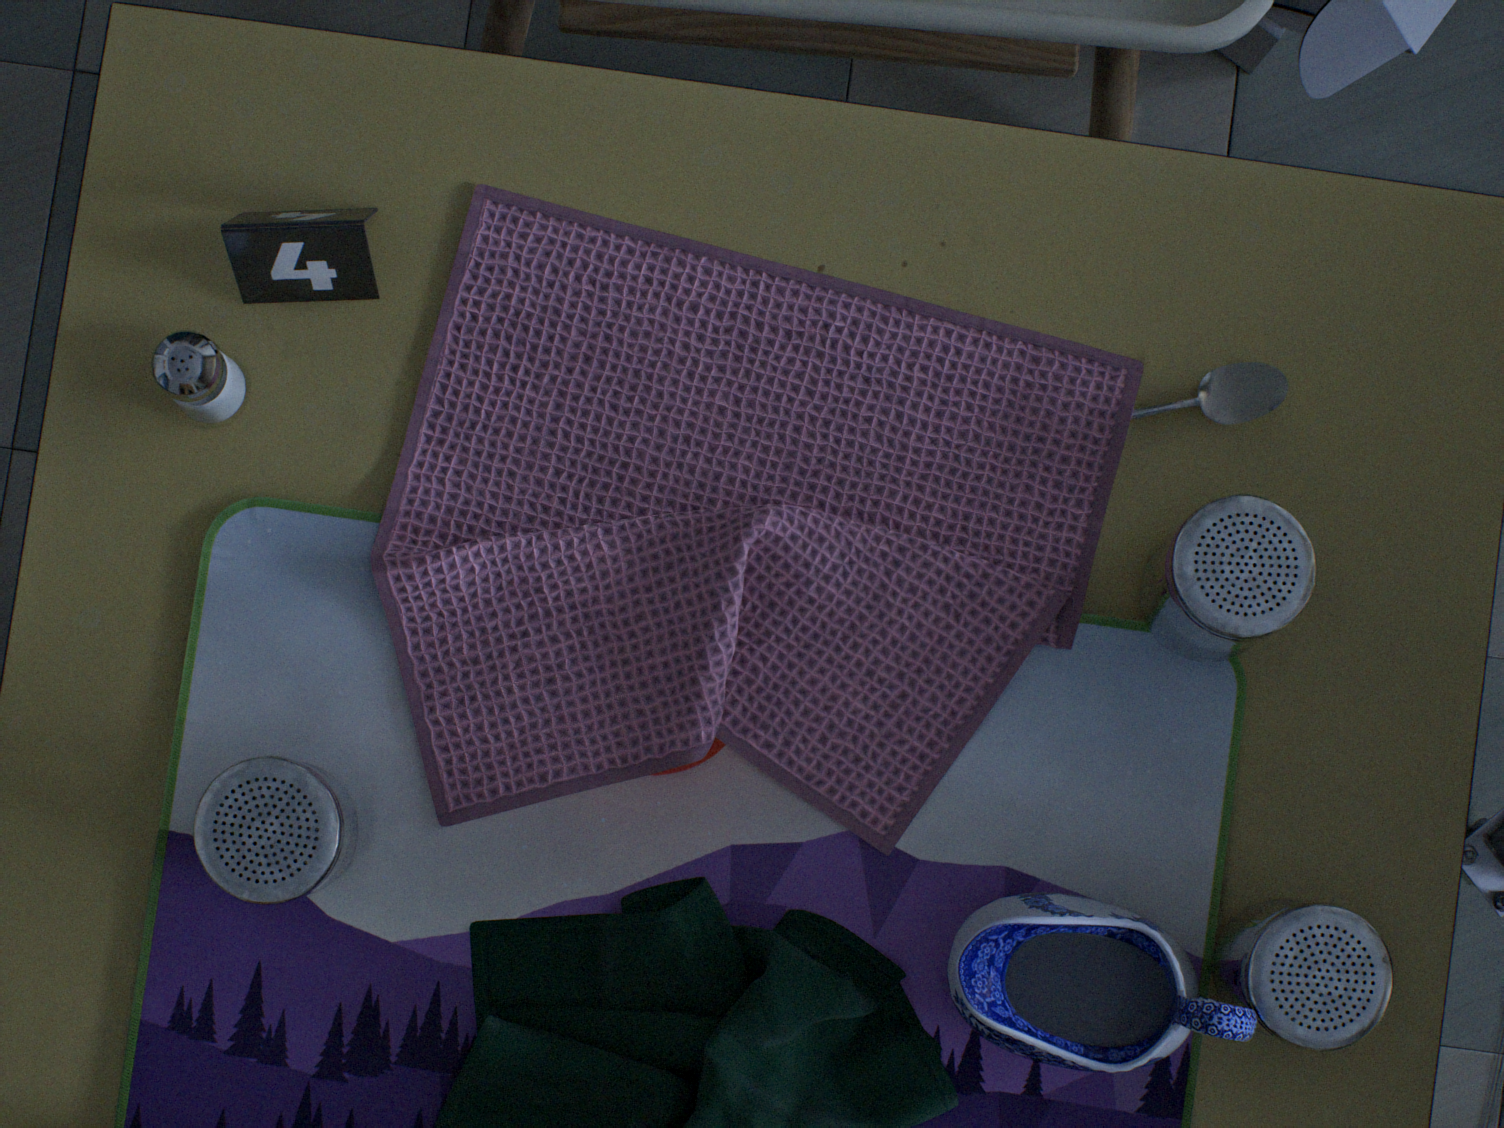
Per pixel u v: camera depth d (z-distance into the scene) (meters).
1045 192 1.402
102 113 1.403
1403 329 1.398
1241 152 2.162
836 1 1.396
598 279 1.395
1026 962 1.357
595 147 1.403
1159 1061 1.364
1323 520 1.389
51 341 2.145
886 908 1.369
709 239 1.399
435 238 1.398
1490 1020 2.110
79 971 1.368
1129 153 1.404
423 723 1.372
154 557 1.385
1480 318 1.398
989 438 1.389
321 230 1.326
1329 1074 1.367
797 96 1.405
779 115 1.404
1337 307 1.398
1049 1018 1.354
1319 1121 1.365
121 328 1.394
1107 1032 1.354
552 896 1.368
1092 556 1.384
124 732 1.378
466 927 1.367
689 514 1.375
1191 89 2.167
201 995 1.363
